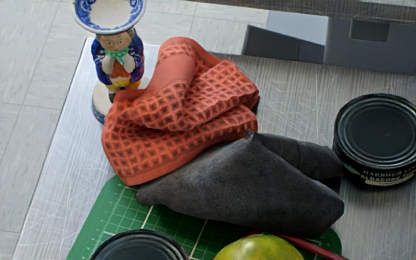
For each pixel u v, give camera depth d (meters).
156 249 0.794
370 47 1.647
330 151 0.851
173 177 0.806
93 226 0.844
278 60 0.948
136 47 0.849
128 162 0.849
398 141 0.853
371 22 1.002
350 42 1.646
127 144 0.848
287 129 0.901
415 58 1.650
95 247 0.832
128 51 0.843
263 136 0.778
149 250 0.793
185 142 0.854
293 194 0.786
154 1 2.226
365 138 0.856
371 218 0.844
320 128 0.900
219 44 2.147
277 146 0.792
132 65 0.845
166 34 2.168
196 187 0.787
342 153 0.849
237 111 0.888
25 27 2.192
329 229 0.835
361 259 0.822
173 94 0.848
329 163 0.843
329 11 0.929
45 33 2.180
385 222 0.842
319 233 0.809
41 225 0.850
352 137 0.856
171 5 2.218
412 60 1.655
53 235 0.844
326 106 0.915
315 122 0.905
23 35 2.179
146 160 0.846
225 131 0.870
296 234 0.802
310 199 0.791
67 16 2.207
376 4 0.911
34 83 2.099
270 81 0.934
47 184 0.874
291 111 0.913
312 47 2.020
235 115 0.881
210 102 0.872
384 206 0.851
